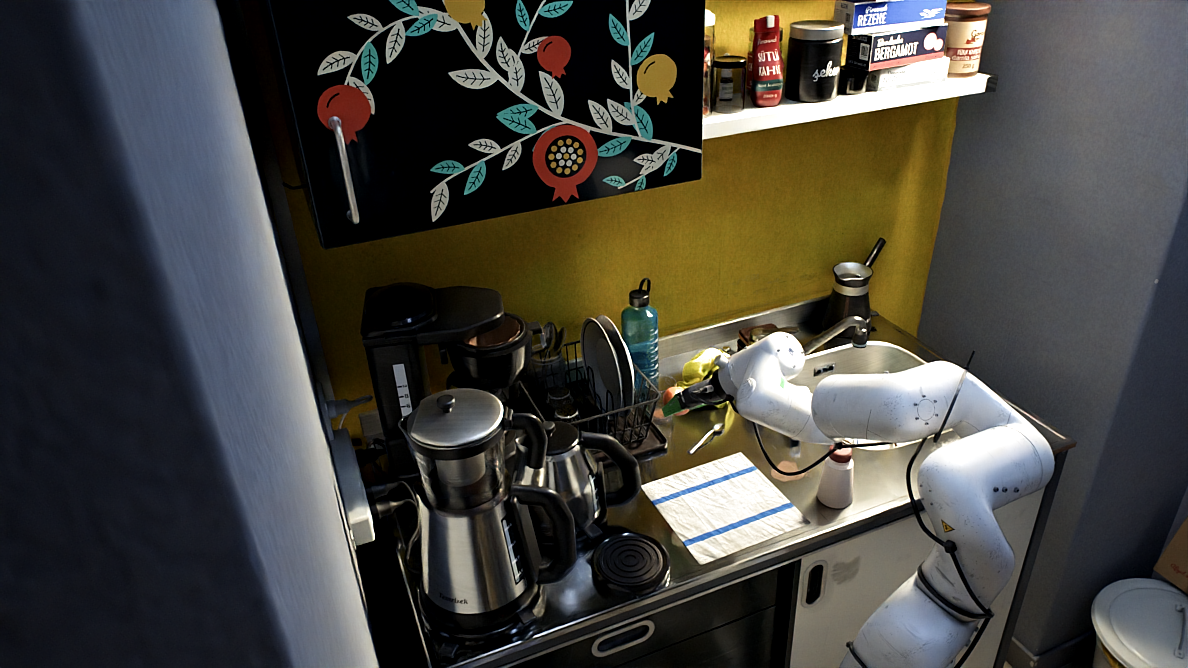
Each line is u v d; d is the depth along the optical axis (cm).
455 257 162.8
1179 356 174.9
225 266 26.2
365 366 165.6
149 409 14.8
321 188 110.3
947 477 88.6
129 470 15.2
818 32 152.7
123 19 16.9
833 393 106.4
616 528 142.6
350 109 107.3
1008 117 182.7
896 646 94.0
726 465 156.1
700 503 147.1
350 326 160.5
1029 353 191.9
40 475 14.6
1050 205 177.7
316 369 159.9
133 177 13.3
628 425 167.9
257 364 29.4
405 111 110.1
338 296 156.8
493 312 141.4
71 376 14.1
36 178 12.6
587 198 126.6
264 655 18.3
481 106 113.8
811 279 202.6
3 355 13.5
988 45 183.3
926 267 216.6
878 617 96.8
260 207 79.6
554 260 171.9
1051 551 199.1
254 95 134.4
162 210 15.8
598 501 139.8
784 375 124.3
